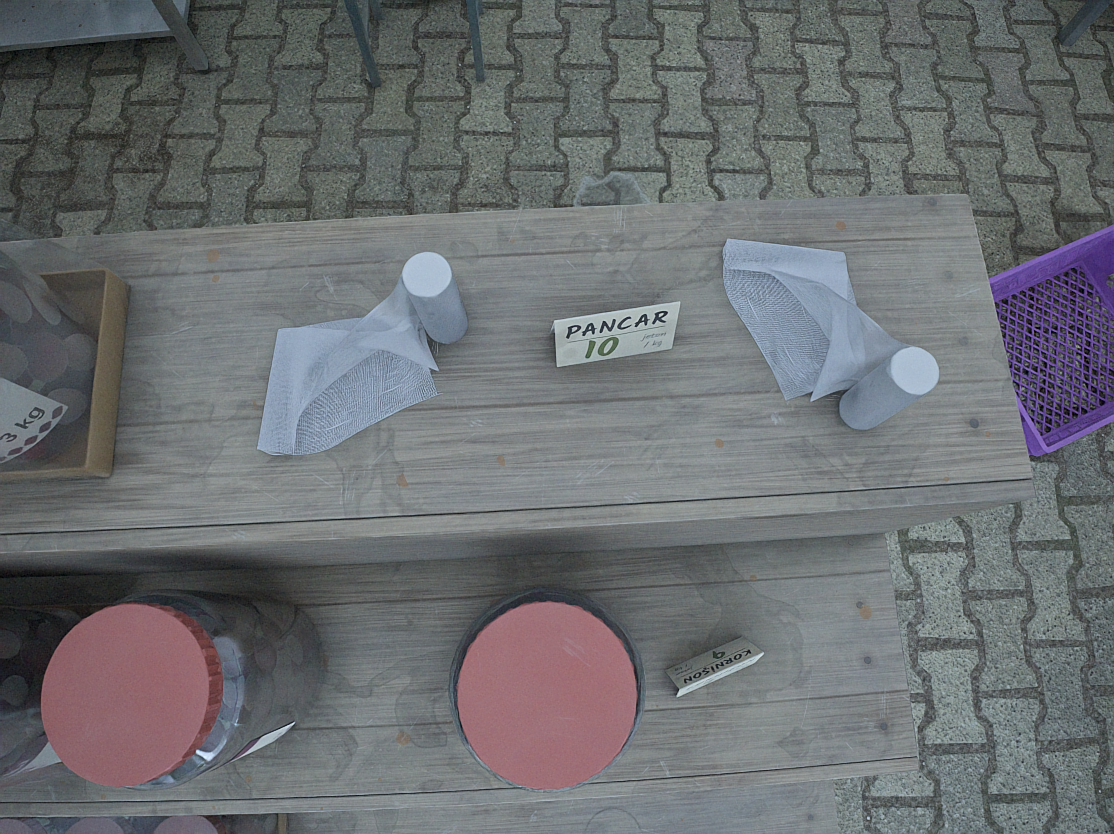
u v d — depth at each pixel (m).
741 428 0.516
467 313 0.538
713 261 0.550
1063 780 1.580
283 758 0.685
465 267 0.548
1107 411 1.692
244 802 0.675
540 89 2.053
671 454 0.511
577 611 0.497
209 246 0.552
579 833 0.893
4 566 0.591
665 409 0.520
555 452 0.511
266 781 0.679
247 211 1.948
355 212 1.946
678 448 0.512
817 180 1.981
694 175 1.982
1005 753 1.597
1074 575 1.705
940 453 0.512
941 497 0.505
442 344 0.531
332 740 0.690
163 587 0.726
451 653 0.712
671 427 0.516
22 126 2.020
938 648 1.661
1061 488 1.760
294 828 0.891
